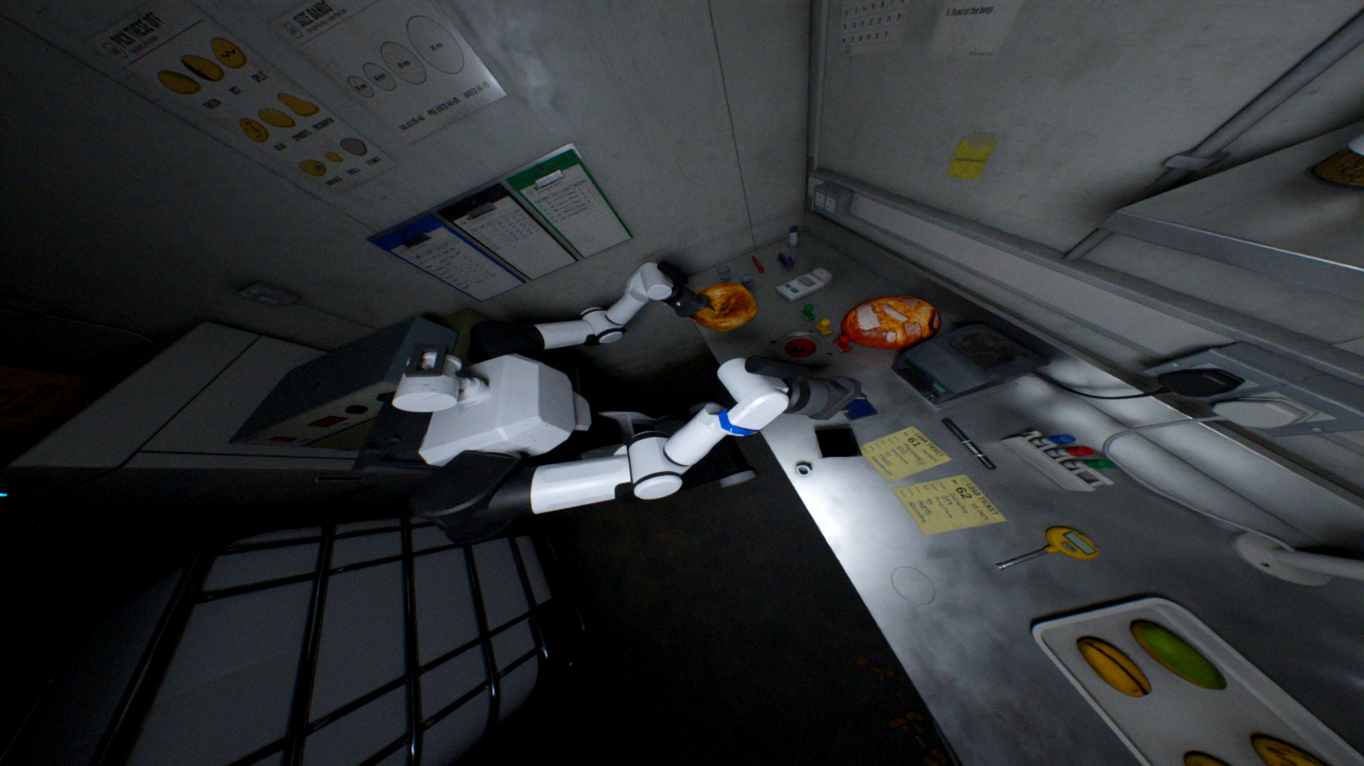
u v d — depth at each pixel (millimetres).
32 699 594
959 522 512
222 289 822
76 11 435
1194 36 293
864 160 743
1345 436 326
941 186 605
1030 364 504
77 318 788
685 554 1336
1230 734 334
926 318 675
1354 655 341
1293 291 323
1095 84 362
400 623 849
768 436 709
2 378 665
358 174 682
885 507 557
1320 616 362
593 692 1145
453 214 798
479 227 846
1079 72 368
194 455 728
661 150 814
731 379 395
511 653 971
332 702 660
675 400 1875
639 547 1413
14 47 446
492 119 663
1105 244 435
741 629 1125
